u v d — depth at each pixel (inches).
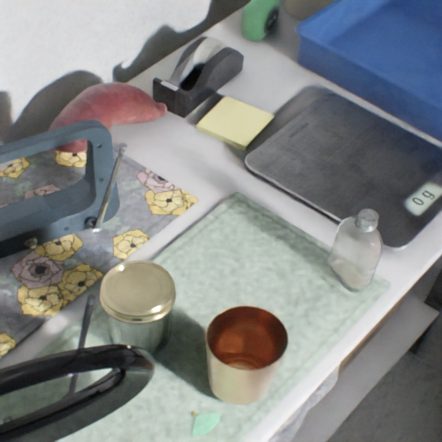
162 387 35.51
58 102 45.93
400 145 44.51
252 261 39.97
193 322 37.63
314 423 63.36
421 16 52.92
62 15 41.79
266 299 38.65
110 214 40.61
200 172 43.60
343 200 41.83
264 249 40.47
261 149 43.73
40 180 42.40
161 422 34.50
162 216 41.39
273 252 40.38
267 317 33.27
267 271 39.65
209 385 35.69
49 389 35.14
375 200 41.95
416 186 42.72
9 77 41.52
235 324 34.04
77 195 40.33
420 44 51.17
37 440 32.86
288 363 36.59
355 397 64.95
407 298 71.12
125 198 41.98
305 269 39.85
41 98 44.54
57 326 37.28
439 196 42.38
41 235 39.36
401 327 69.25
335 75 47.80
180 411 34.86
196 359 36.46
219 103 46.41
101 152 37.84
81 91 46.97
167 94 45.25
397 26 52.16
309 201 41.68
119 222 40.99
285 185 42.24
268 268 39.77
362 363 66.89
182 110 45.50
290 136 44.43
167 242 40.59
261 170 42.79
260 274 39.52
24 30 40.29
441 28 52.30
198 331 37.35
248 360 36.15
